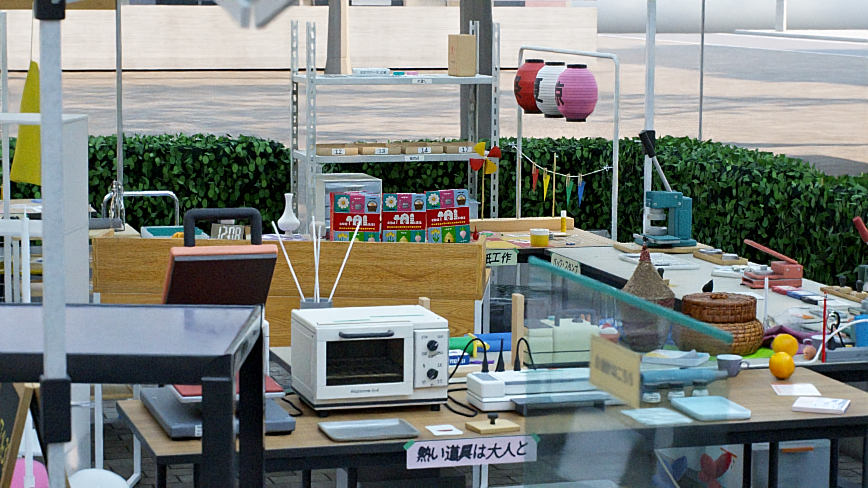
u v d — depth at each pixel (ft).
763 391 17.043
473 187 32.990
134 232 25.485
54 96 10.394
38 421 15.537
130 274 21.259
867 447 16.341
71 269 20.129
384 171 33.311
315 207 31.123
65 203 19.865
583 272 24.991
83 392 20.671
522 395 16.233
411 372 16.007
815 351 18.445
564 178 34.220
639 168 31.307
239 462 13.899
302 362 16.169
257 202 32.788
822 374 18.444
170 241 21.185
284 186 32.913
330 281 21.115
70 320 13.169
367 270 21.073
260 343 13.796
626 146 31.842
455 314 21.062
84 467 20.778
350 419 15.838
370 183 31.328
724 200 28.651
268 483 23.427
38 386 14.378
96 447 21.513
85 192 20.557
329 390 15.838
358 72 31.860
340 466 15.140
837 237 25.508
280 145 32.975
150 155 32.142
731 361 17.569
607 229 32.804
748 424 15.877
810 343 19.116
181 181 32.412
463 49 31.658
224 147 32.630
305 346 16.056
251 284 15.528
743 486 20.834
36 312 13.469
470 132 32.864
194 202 32.504
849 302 21.774
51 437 10.577
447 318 21.073
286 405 16.333
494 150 27.403
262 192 32.810
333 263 21.089
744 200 28.054
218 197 32.624
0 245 31.775
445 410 16.194
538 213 34.171
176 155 32.320
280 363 18.333
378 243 21.030
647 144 25.467
